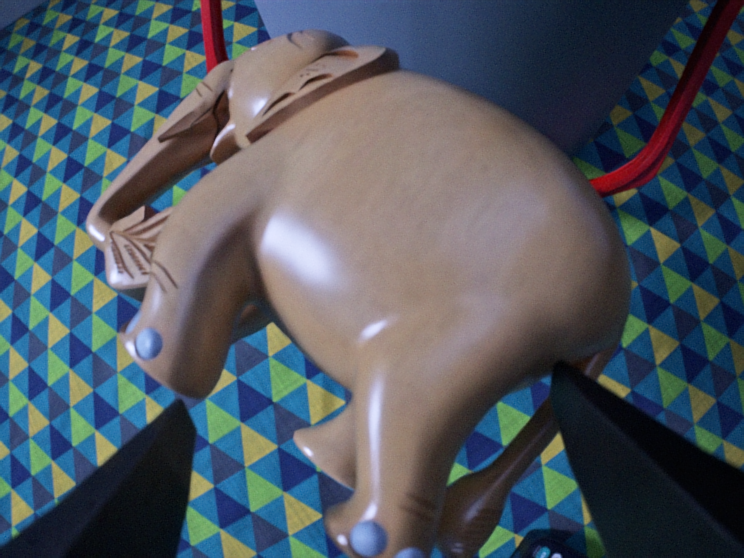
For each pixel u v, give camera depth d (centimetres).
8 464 27.2
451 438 7.9
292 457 26.8
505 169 9.0
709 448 24.9
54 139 35.1
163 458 8.0
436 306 8.5
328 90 10.9
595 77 19.2
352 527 7.5
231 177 10.2
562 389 8.8
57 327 30.0
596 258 8.7
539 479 25.5
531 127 10.2
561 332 8.6
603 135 31.6
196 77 35.4
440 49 17.2
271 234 9.9
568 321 8.6
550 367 9.2
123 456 7.3
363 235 9.0
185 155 13.6
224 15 37.4
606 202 30.1
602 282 8.8
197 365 9.3
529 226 8.6
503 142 9.3
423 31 16.4
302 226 9.6
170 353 9.0
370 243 8.9
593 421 7.5
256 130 11.2
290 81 11.7
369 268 8.9
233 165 10.4
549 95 20.0
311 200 9.6
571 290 8.5
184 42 36.8
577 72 18.4
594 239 8.8
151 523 7.3
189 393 9.3
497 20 15.1
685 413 25.7
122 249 12.3
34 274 31.4
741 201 29.5
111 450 27.3
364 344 8.9
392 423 7.8
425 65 18.5
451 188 8.9
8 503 26.4
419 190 9.0
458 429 8.0
